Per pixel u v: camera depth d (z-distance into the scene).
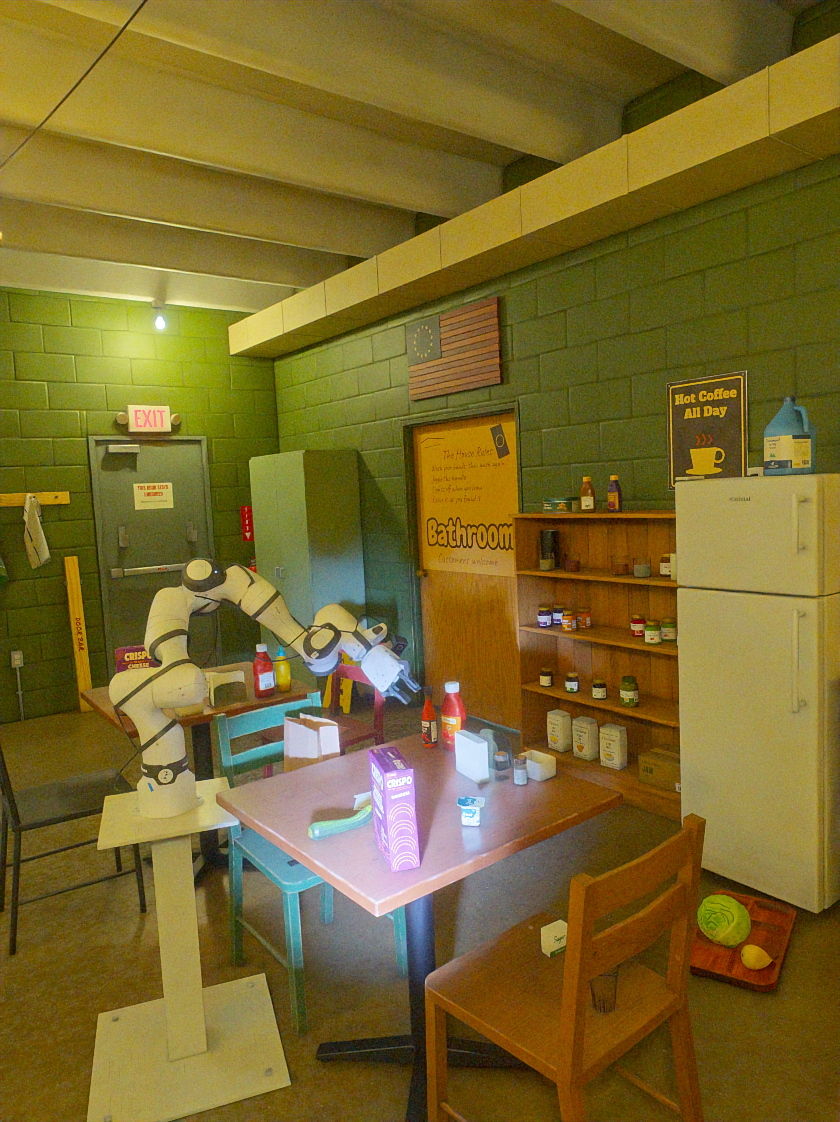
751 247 3.239
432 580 5.327
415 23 2.927
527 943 1.837
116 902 2.996
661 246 3.579
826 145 2.850
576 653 4.210
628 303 3.753
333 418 6.014
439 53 3.019
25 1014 2.360
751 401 3.303
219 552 6.483
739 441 3.355
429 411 5.061
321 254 5.516
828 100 2.573
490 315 4.485
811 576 2.520
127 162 3.903
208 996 2.384
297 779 2.148
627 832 3.380
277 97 3.450
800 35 3.005
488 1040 2.155
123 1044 2.191
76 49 2.977
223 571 2.231
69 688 5.812
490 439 4.724
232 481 6.524
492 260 4.105
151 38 2.967
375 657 2.176
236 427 6.525
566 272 4.038
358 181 3.793
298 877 2.207
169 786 2.055
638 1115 1.877
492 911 2.806
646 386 3.713
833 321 3.008
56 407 5.676
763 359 3.244
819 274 3.033
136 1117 1.929
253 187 4.314
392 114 3.659
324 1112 1.932
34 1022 2.321
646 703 3.711
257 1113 1.939
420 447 5.287
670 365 3.599
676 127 3.022
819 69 2.586
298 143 3.579
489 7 2.875
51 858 3.398
